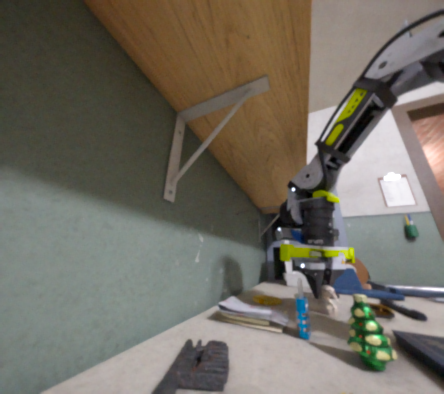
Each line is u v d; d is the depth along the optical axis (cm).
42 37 15.1
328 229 32.3
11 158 12.6
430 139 195.5
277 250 132.5
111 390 11.7
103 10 19.0
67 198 15.5
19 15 13.9
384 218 117.3
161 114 28.4
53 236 14.3
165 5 18.5
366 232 119.1
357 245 119.0
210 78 25.8
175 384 11.3
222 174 50.1
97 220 17.6
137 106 24.0
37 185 13.7
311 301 33.0
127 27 20.4
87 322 15.8
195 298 31.4
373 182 126.8
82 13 18.5
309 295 34.4
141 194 22.9
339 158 34.0
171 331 21.3
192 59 23.4
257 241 81.0
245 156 44.9
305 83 26.1
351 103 30.5
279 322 22.1
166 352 16.6
